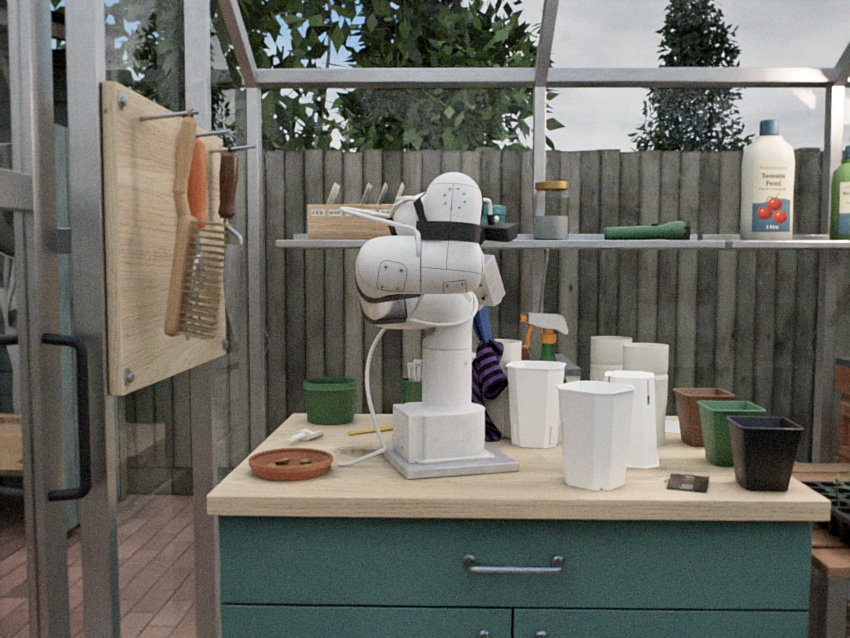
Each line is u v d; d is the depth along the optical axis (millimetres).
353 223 1571
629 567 1151
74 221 906
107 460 927
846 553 1172
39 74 876
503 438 1489
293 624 1170
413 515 1113
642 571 1151
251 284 1730
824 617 1139
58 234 938
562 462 1309
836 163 1680
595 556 1151
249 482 1185
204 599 1357
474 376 1471
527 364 1489
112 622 941
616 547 1149
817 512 1098
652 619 1156
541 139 1692
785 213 1571
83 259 909
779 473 1132
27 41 855
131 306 950
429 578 1160
